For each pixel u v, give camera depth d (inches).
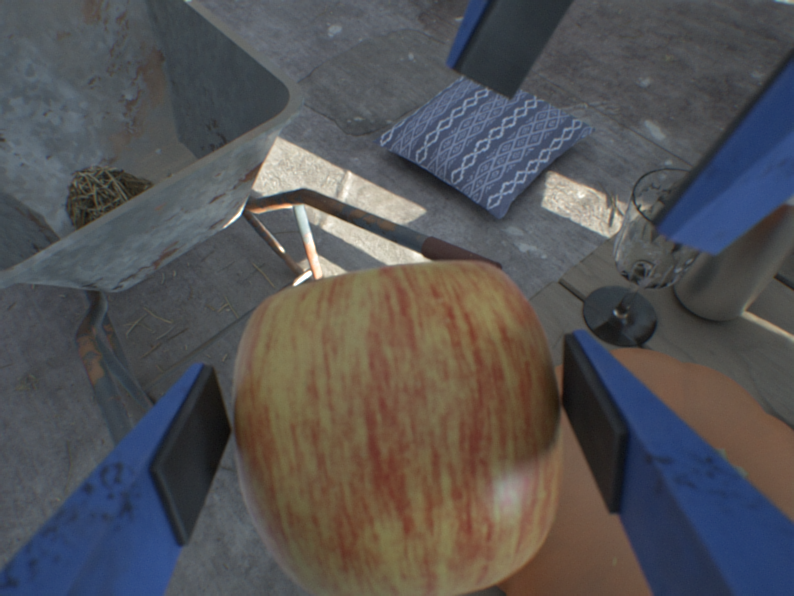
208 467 4.41
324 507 3.96
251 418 4.31
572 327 20.17
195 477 4.15
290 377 4.09
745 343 19.52
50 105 50.29
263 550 45.14
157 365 54.94
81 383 54.28
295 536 4.13
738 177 2.88
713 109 73.55
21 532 46.55
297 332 4.17
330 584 4.16
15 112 49.09
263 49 85.25
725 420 12.46
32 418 52.38
